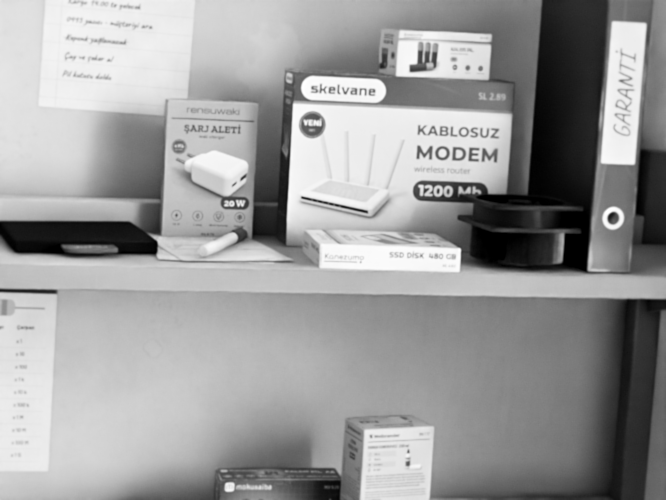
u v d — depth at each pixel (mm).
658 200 1818
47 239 1512
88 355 1750
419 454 1663
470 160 1664
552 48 1690
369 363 1824
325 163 1637
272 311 1789
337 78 1626
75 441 1761
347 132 1636
